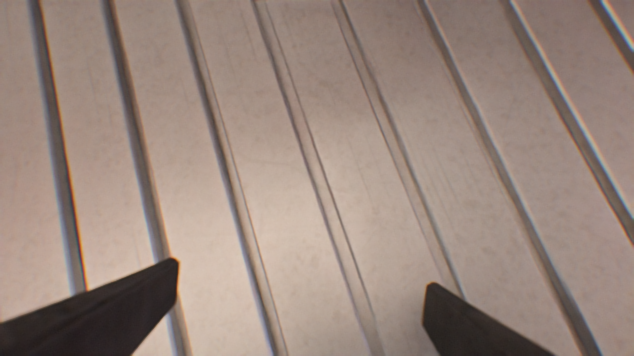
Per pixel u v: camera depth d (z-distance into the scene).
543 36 0.234
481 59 0.233
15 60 0.258
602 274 0.198
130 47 0.254
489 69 0.231
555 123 0.219
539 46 0.232
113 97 0.245
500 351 0.075
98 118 0.242
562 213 0.207
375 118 0.228
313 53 0.243
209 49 0.249
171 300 0.114
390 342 0.197
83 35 0.259
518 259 0.202
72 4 0.266
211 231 0.219
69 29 0.261
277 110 0.234
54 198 0.231
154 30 0.256
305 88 0.237
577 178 0.211
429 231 0.221
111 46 0.256
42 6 0.267
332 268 0.208
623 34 0.231
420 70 0.234
